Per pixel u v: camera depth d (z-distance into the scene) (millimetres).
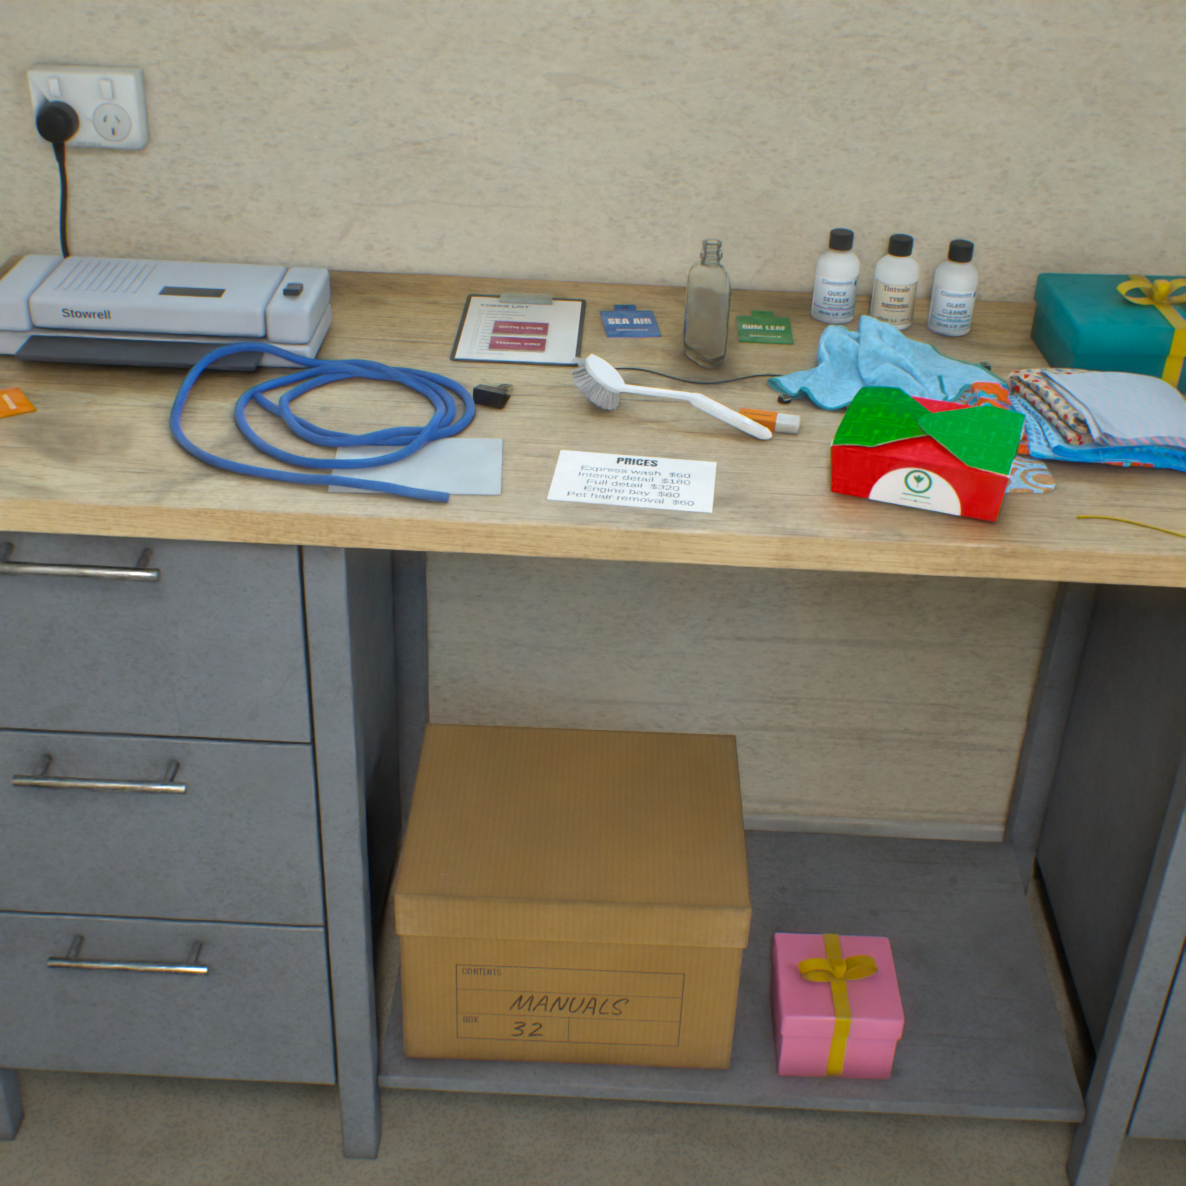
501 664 2234
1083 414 1528
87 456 1494
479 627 2203
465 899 1763
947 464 1429
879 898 2166
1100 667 2028
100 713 1585
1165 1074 1802
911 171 1856
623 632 2200
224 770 1618
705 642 2204
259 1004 1789
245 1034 1815
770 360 1744
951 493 1440
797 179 1865
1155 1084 1810
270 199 1898
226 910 1717
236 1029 1811
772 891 2170
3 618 1530
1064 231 1887
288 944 1740
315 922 1722
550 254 1922
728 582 2153
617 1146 1949
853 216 1886
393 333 1769
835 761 2304
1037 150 1839
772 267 1922
